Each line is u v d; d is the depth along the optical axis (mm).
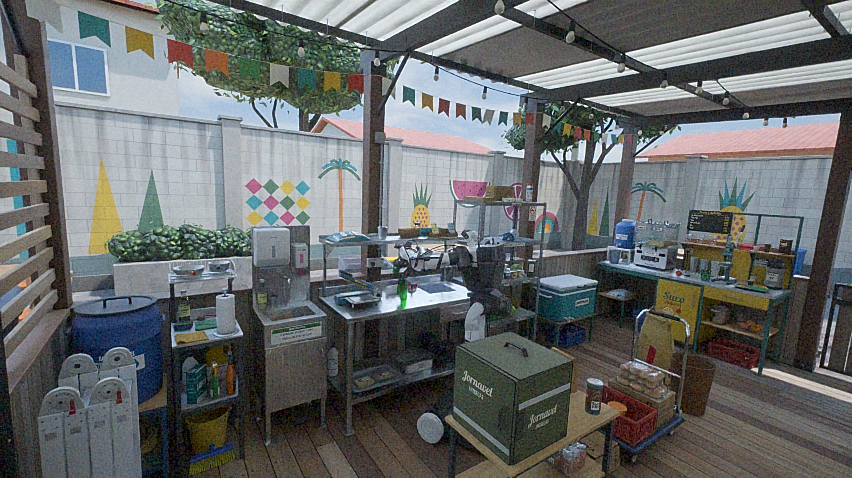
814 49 2521
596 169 9414
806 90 3912
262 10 2659
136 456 1854
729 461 2663
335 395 3238
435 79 2916
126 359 1776
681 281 4524
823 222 4002
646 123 5418
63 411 1428
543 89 4393
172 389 2630
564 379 1890
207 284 6117
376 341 3505
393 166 8395
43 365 1822
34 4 2017
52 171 2142
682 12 2422
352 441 2674
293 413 2728
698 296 4372
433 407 2756
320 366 2730
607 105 5246
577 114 8348
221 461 2442
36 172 2073
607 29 2690
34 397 1689
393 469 2429
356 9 2626
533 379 1744
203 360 2714
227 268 2536
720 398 3491
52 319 2078
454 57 3554
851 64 3112
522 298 4619
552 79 4049
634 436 2498
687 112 4999
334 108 8769
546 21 2671
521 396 1709
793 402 3492
